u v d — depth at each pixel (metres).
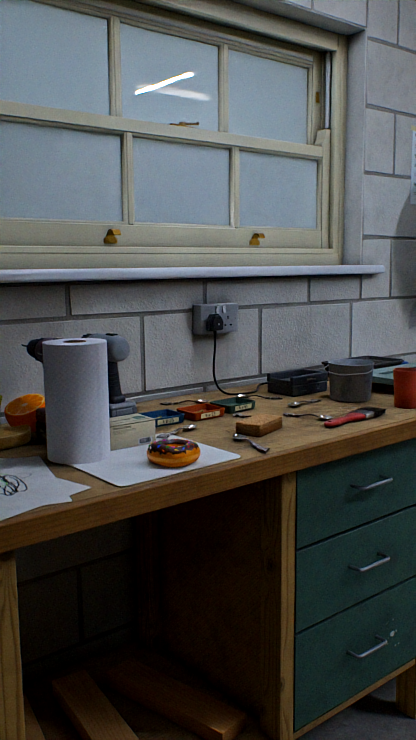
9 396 1.688
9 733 1.120
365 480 1.647
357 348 2.517
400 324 2.666
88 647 1.919
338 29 2.355
